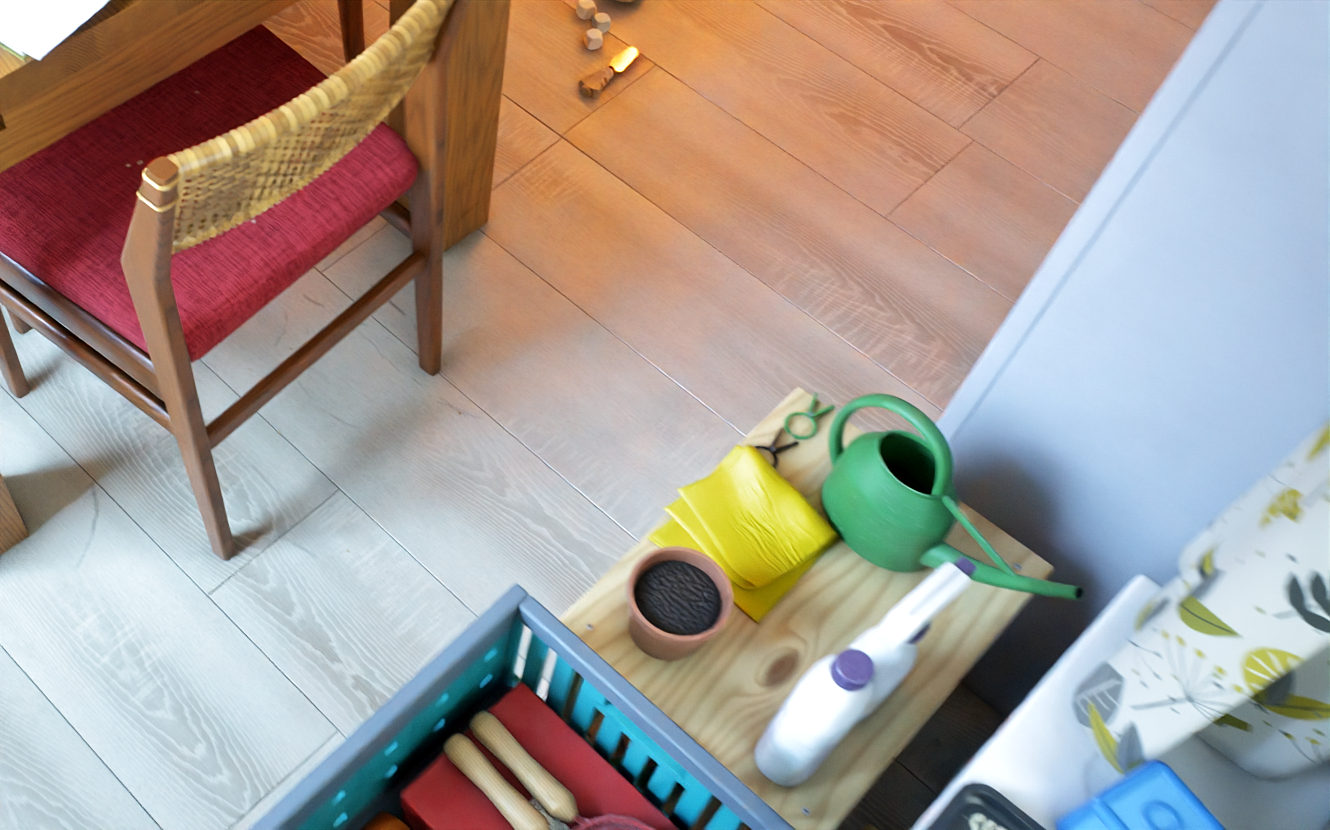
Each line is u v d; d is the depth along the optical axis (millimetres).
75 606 1872
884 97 2361
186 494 1961
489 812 1339
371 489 1965
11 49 1348
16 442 2004
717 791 1230
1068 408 1388
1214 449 1288
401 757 1397
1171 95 1108
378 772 1364
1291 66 1028
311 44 2425
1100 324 1295
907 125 2328
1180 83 1097
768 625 1428
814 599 1444
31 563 1905
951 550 1404
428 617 1864
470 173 2072
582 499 1958
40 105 1419
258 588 1885
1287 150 1068
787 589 1447
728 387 2056
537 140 2310
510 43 2427
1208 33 1057
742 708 1382
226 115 1709
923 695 1391
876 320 2120
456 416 2029
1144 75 2386
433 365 2044
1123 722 1028
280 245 1611
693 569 1383
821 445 1540
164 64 1500
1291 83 1035
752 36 2436
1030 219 2223
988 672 1758
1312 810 1058
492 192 2251
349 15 2229
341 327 1783
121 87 1480
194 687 1812
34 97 1406
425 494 1961
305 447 2001
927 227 2215
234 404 1720
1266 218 1113
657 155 2293
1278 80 1041
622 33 2440
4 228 1630
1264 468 1261
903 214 2228
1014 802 1059
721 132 2320
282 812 1205
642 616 1341
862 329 2111
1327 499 801
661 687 1393
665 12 2468
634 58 2394
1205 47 1065
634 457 1994
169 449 1999
